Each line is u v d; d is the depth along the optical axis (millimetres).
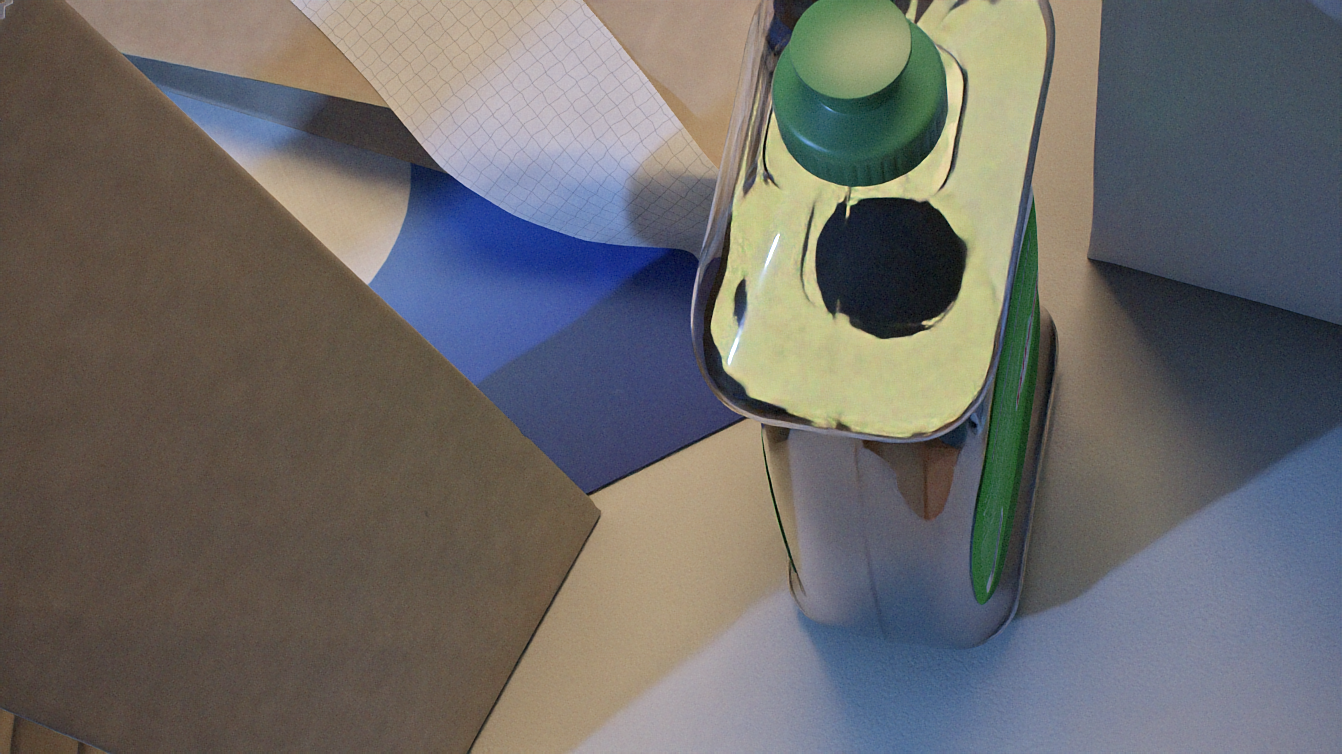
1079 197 643
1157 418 616
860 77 366
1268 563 597
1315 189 539
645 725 613
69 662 448
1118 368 623
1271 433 609
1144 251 617
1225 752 582
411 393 522
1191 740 585
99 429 429
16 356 403
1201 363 619
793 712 607
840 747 601
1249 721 584
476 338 661
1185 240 599
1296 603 592
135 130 411
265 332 464
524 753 616
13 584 424
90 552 440
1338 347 614
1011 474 573
